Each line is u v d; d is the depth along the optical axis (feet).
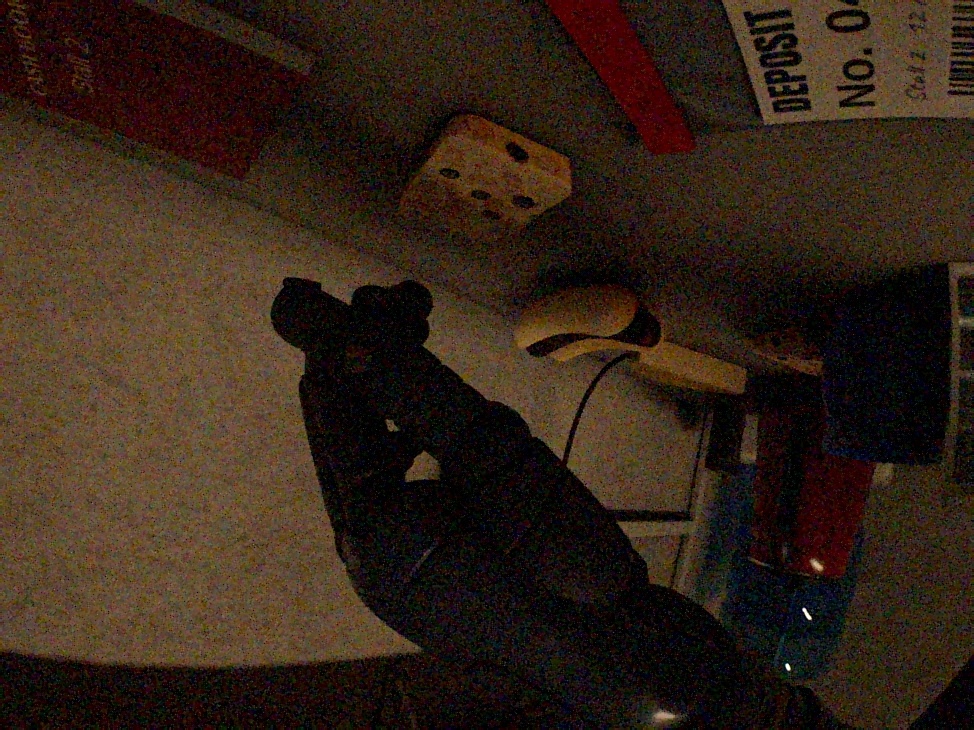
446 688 1.605
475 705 1.709
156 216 0.961
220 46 0.478
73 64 0.495
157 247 0.970
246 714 1.105
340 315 0.361
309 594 1.255
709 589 3.335
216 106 0.614
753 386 1.795
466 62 0.521
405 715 1.481
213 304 1.071
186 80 0.550
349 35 0.497
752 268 0.872
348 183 0.907
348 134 0.727
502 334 1.718
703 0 0.330
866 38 0.291
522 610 0.311
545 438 1.898
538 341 1.338
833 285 0.830
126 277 0.926
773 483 1.585
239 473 1.127
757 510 1.657
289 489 1.218
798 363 1.237
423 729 1.536
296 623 1.225
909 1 0.232
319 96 0.631
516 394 1.777
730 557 3.607
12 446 0.757
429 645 0.381
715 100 0.456
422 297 0.521
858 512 1.422
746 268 0.880
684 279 1.018
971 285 0.612
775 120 0.442
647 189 0.711
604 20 0.383
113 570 0.904
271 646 1.171
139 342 0.956
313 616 1.261
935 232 0.542
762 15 0.319
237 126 0.668
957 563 2.573
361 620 1.368
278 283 1.180
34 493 0.788
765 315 1.092
